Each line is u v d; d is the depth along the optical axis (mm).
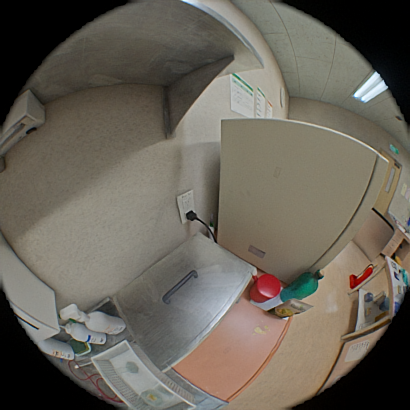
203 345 217
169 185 330
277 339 194
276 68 599
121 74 85
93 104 104
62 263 131
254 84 440
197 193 443
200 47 64
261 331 235
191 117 286
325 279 865
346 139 97
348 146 100
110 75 74
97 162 164
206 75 124
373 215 694
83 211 168
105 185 194
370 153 62
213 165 453
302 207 229
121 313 139
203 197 482
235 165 313
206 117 325
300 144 176
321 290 775
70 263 150
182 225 443
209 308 164
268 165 249
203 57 89
